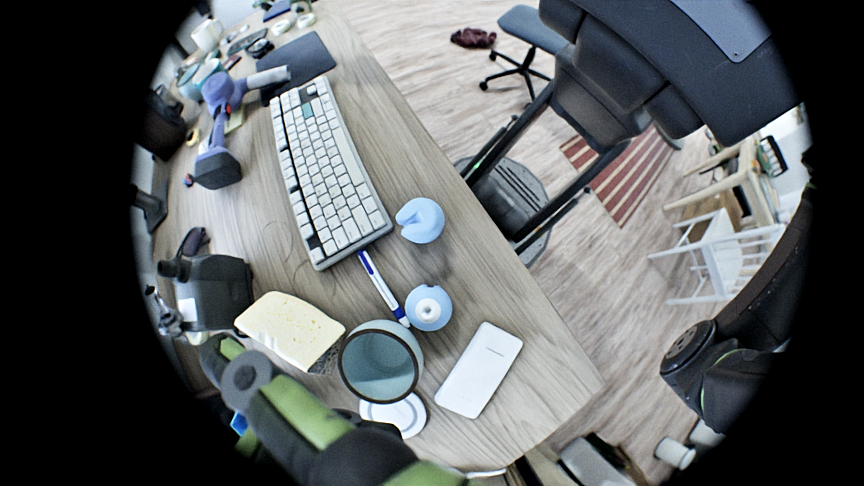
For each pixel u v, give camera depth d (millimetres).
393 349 258
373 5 1626
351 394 230
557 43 978
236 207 275
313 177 292
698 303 1194
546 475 389
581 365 295
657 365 998
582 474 556
